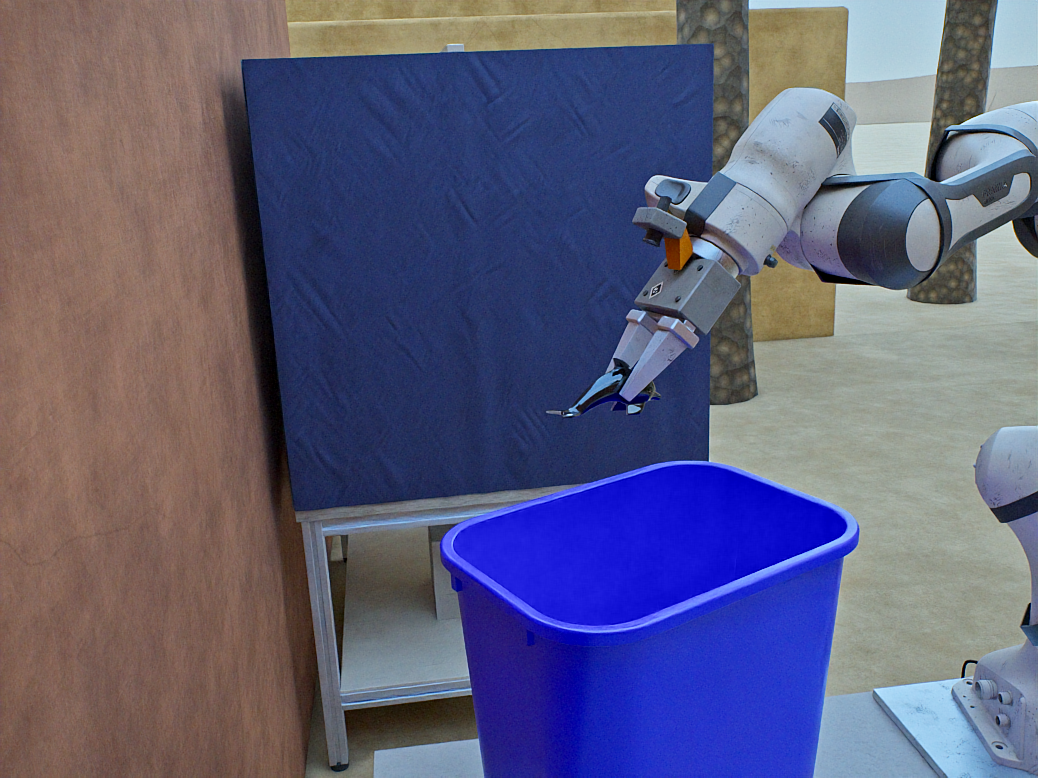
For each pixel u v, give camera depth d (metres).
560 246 2.169
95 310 1.055
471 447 2.269
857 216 0.850
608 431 2.308
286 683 2.264
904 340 6.613
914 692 1.246
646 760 0.781
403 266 2.129
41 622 0.835
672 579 1.075
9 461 0.795
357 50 5.867
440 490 2.283
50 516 0.876
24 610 0.801
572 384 2.261
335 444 2.215
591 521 1.001
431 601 2.830
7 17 0.865
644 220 0.860
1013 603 3.135
